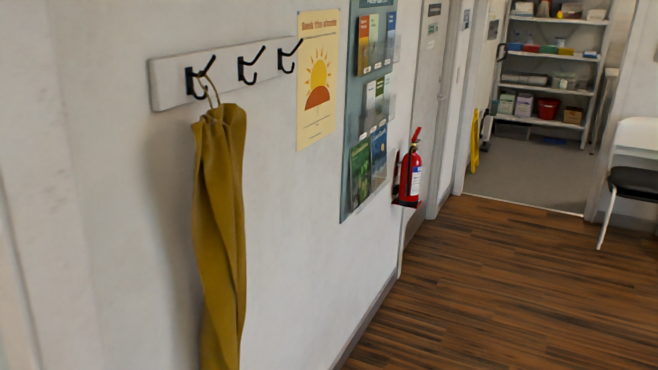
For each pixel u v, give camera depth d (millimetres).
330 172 1891
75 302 779
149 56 958
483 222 4016
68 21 790
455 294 3076
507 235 3823
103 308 971
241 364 1530
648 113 3694
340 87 1827
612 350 2650
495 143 6015
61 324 763
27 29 630
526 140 6170
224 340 1178
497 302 3014
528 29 6093
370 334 2703
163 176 1056
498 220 4060
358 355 2549
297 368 1957
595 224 4053
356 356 2542
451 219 4047
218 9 1118
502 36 6019
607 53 5814
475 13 3963
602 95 5923
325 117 1751
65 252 745
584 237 3835
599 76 5561
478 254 3540
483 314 2900
